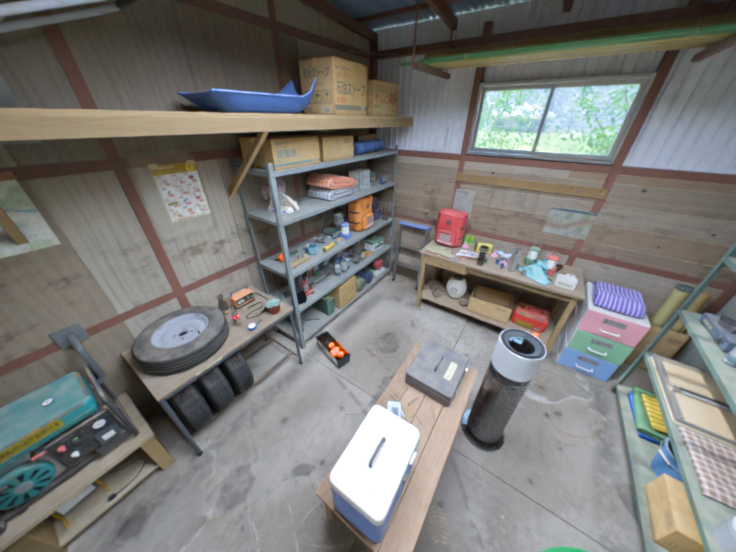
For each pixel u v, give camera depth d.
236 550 1.398
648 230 2.115
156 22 1.380
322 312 2.957
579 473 1.714
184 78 1.548
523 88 2.216
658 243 2.114
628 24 1.731
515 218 2.638
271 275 2.569
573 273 2.417
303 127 1.657
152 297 1.760
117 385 1.746
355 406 2.102
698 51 1.680
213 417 1.918
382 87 2.351
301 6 2.006
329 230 2.873
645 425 1.811
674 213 1.993
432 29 2.427
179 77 1.527
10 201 1.168
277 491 1.620
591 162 2.132
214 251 2.018
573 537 1.451
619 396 2.088
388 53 2.643
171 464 1.741
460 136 2.684
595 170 2.137
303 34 2.080
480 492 1.623
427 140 2.890
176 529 1.467
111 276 1.546
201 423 1.727
